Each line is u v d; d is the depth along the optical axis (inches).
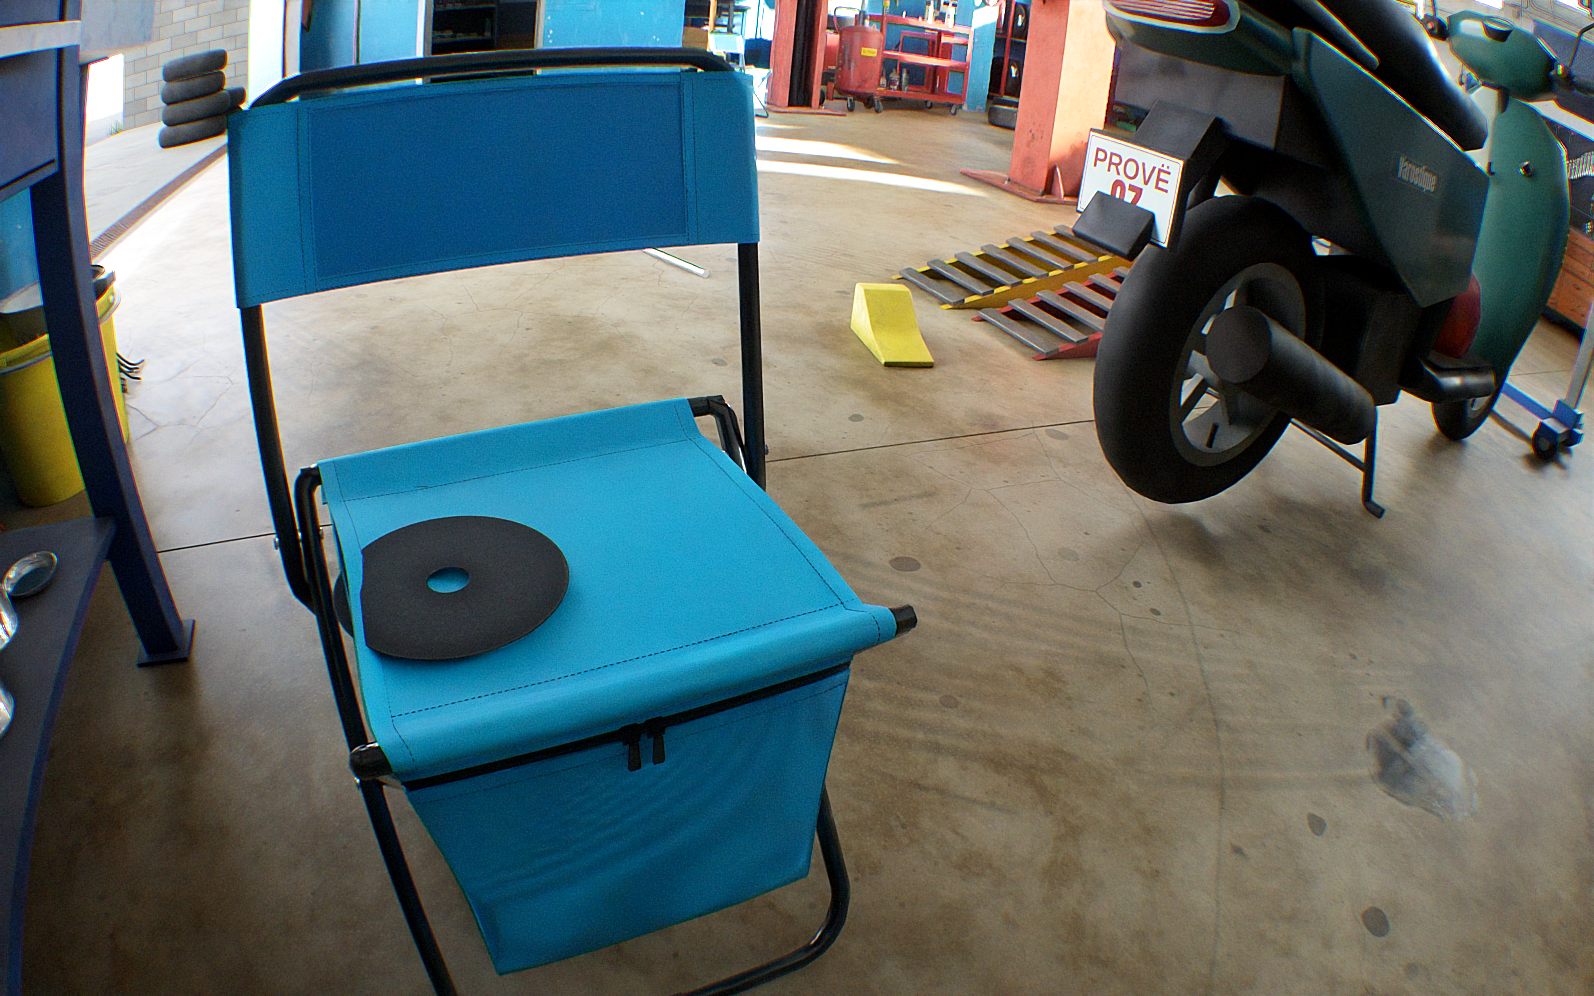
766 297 72.34
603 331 62.80
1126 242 33.50
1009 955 22.72
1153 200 32.61
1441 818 26.15
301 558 18.55
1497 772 28.01
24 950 15.49
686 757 16.87
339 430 46.99
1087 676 34.19
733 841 19.38
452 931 21.76
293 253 16.55
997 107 255.00
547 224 19.40
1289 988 20.54
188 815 22.91
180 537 36.25
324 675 30.09
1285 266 38.32
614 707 13.48
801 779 19.39
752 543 18.57
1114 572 41.01
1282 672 34.75
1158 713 32.34
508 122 18.14
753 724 17.34
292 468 42.89
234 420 47.20
